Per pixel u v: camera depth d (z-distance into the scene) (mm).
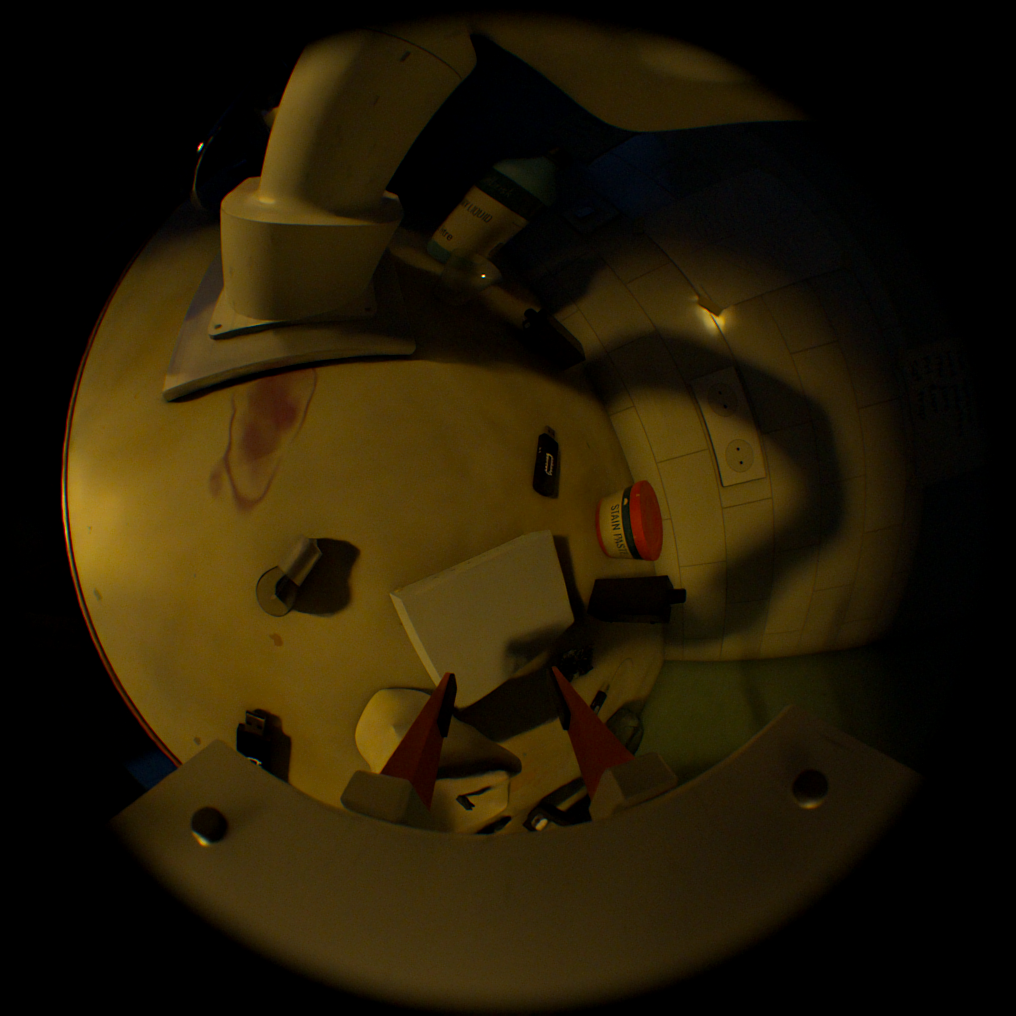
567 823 104
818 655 131
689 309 199
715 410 242
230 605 64
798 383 124
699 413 269
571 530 244
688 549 356
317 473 111
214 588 60
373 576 124
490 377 210
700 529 330
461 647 123
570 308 326
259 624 74
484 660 130
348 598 112
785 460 182
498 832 105
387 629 122
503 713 156
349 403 127
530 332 239
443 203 225
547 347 260
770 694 169
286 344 87
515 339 251
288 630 85
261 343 75
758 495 234
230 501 74
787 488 190
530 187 90
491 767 68
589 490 281
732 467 252
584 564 250
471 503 175
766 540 236
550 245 267
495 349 224
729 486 271
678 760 189
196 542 55
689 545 353
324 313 99
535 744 168
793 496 184
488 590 141
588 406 330
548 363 285
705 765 147
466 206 119
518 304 282
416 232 179
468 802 53
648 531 235
